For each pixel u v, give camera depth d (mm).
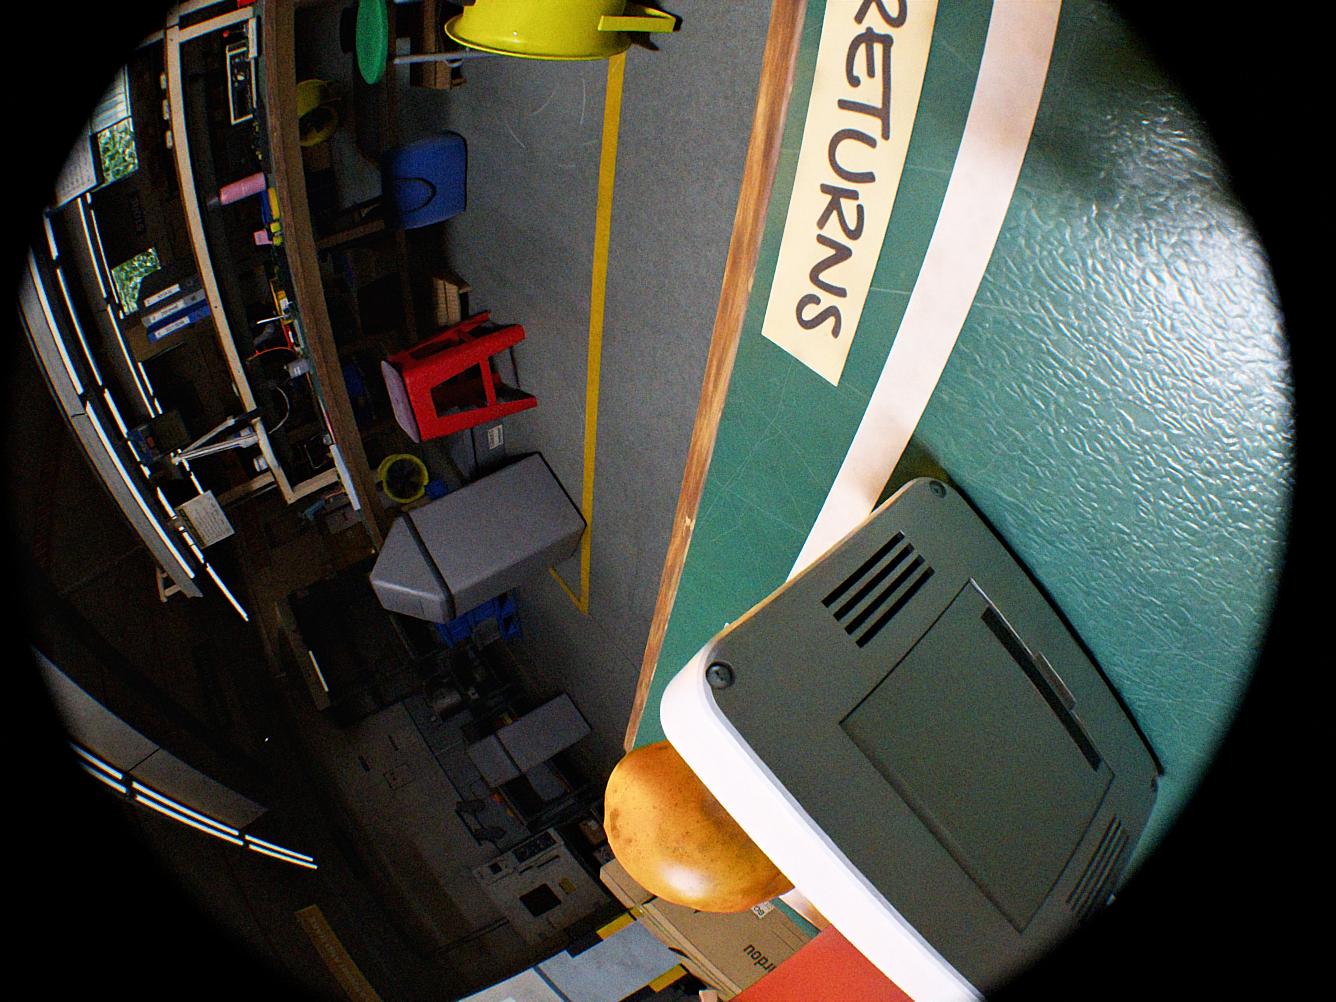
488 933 4073
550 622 3426
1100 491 85
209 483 7429
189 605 5569
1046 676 91
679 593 235
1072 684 89
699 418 179
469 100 1766
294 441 2908
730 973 850
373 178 3093
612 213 1413
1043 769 77
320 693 5045
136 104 3583
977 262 91
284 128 1167
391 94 1953
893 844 67
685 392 1476
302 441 7853
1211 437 61
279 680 5301
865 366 123
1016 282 86
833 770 74
